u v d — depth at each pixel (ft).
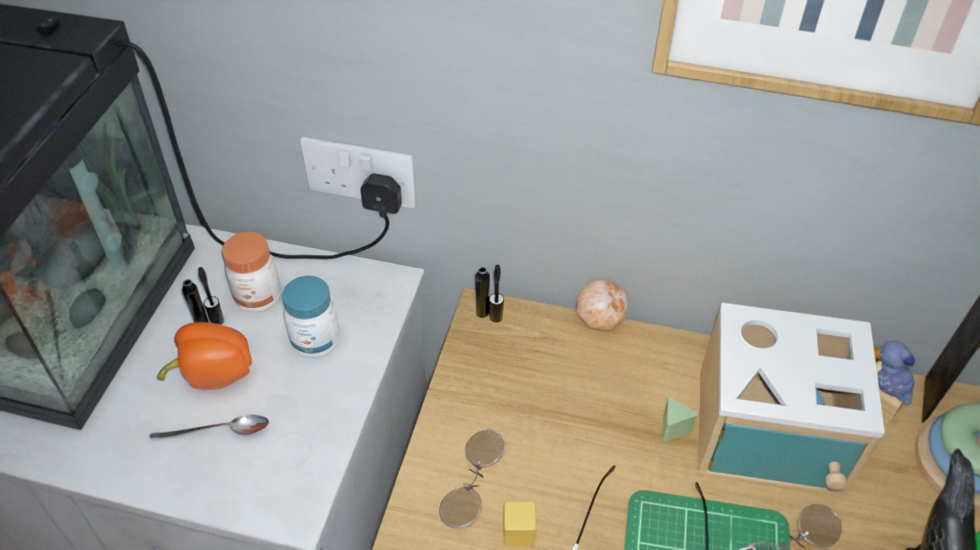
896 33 2.778
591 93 3.279
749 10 2.843
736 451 3.327
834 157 3.225
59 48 3.163
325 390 3.649
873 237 3.442
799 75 2.965
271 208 4.148
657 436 3.601
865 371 3.274
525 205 3.758
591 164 3.517
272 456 3.445
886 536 3.321
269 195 4.088
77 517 3.635
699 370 3.817
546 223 3.803
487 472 3.486
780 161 3.294
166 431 3.511
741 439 3.267
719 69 3.016
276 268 4.084
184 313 3.904
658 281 3.894
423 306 4.402
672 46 3.002
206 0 3.383
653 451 3.555
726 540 3.298
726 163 3.359
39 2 3.581
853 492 3.441
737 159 3.334
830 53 2.882
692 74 3.038
